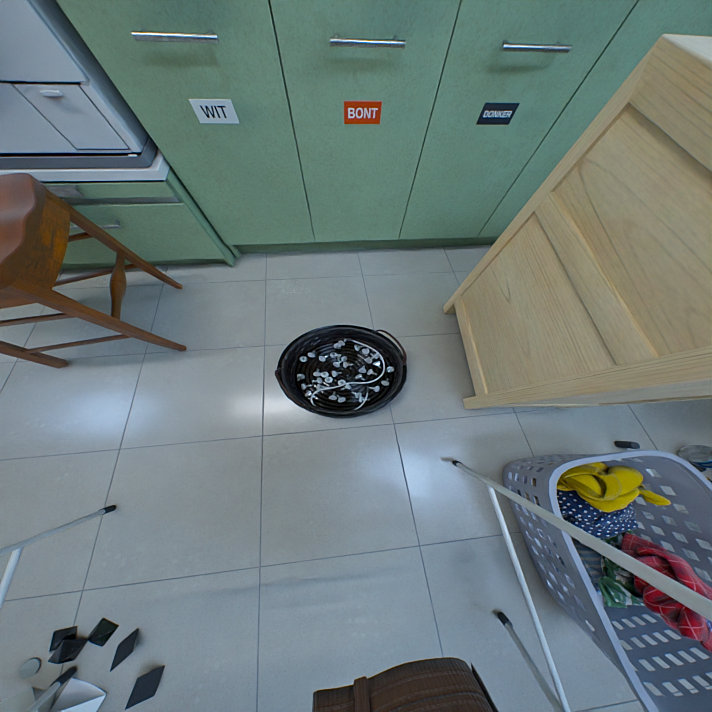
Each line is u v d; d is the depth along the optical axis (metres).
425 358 0.863
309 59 0.487
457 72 0.525
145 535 0.611
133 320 0.887
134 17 0.421
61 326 0.864
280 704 0.497
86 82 0.486
